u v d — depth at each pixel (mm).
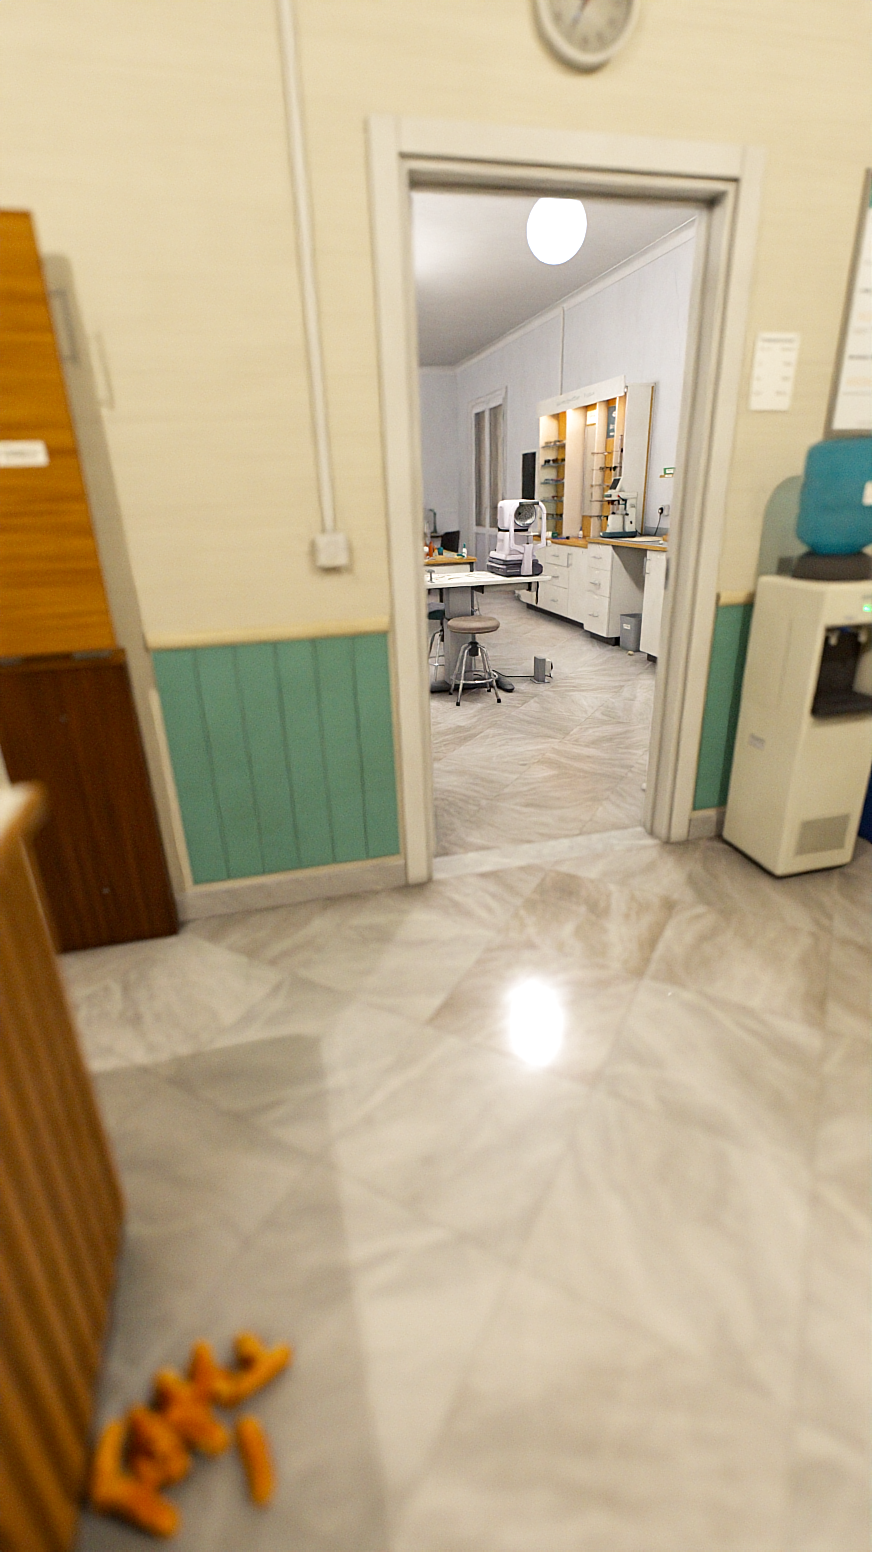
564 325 7239
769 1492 967
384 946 2158
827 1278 1222
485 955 2100
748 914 2256
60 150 1582
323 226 1753
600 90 1796
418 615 2165
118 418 1791
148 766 2095
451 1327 1170
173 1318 1196
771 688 2337
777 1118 1532
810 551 2243
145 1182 1437
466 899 2392
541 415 7346
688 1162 1440
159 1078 1694
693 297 2153
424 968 2052
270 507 1953
